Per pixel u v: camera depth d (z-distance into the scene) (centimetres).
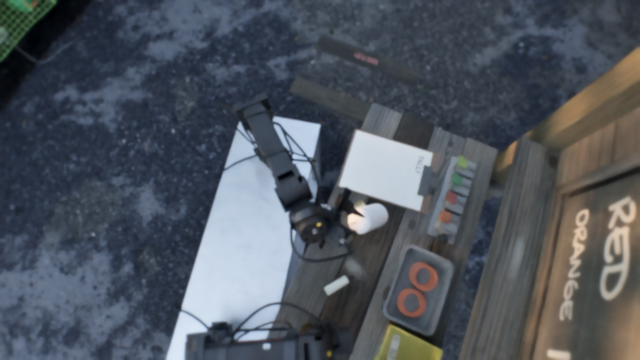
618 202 58.4
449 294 99.5
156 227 186.9
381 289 99.9
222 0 247.5
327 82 222.1
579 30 242.0
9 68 210.3
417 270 100.1
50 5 229.3
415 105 216.7
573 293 60.1
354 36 236.2
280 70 225.2
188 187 195.5
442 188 110.6
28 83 220.5
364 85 221.6
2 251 180.5
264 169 121.2
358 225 87.7
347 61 228.3
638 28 244.1
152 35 235.3
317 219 70.5
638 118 63.2
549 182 84.1
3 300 171.4
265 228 113.7
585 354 51.7
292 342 64.4
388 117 120.7
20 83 220.5
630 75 61.7
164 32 236.4
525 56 232.3
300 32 237.0
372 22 241.0
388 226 106.8
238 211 115.7
